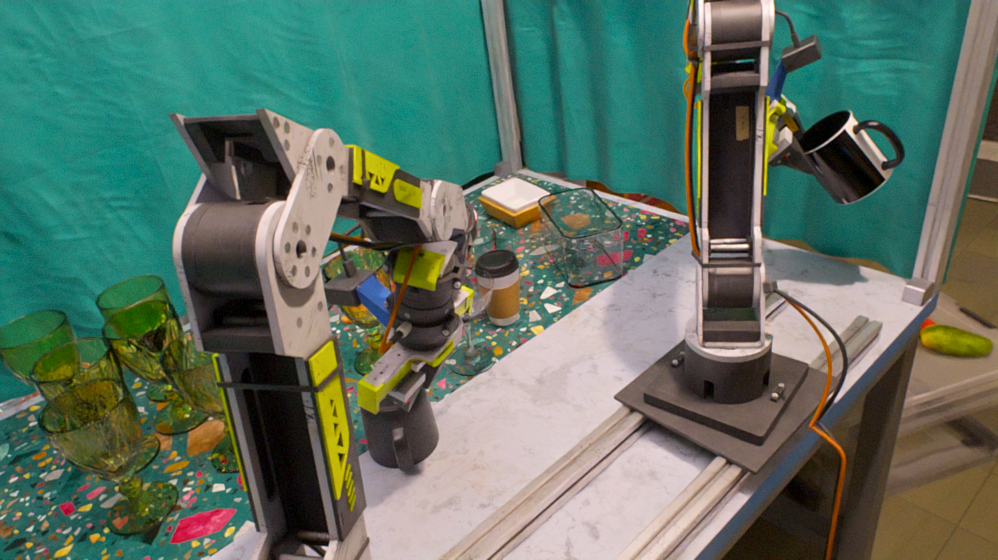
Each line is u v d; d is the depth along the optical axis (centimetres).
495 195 138.1
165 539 79.3
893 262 104.7
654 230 125.3
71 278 105.1
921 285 97.3
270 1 114.0
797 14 99.3
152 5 102.1
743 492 74.8
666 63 119.6
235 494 83.7
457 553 69.2
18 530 83.5
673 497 75.4
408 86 135.4
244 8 110.6
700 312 76.3
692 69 74.7
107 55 100.1
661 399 81.0
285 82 119.2
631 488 77.1
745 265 74.3
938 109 91.3
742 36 67.8
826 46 99.4
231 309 43.1
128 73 102.4
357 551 49.2
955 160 89.0
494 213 136.0
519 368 97.3
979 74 83.1
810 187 110.6
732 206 77.5
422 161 143.3
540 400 91.2
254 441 46.2
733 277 75.4
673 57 117.3
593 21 127.5
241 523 79.8
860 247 108.8
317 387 42.3
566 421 87.3
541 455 83.0
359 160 47.3
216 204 40.5
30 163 97.7
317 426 43.5
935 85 90.5
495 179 154.4
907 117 95.7
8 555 80.4
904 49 92.8
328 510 45.8
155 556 77.5
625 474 78.9
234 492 84.0
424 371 80.1
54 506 86.0
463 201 69.1
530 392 92.8
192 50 108.0
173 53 105.9
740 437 76.2
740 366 75.9
